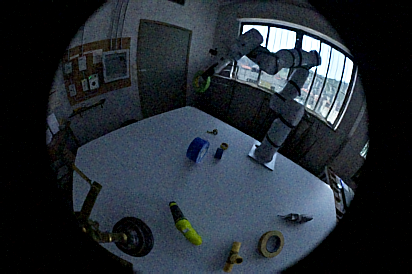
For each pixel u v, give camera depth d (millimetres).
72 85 338
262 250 125
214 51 381
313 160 1227
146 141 570
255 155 586
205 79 475
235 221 264
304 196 307
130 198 262
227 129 836
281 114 435
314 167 1214
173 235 194
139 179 352
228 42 321
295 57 256
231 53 347
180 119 867
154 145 557
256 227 231
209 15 1284
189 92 2262
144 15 602
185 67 1800
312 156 1240
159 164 454
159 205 283
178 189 365
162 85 1637
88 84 574
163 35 1065
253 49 334
